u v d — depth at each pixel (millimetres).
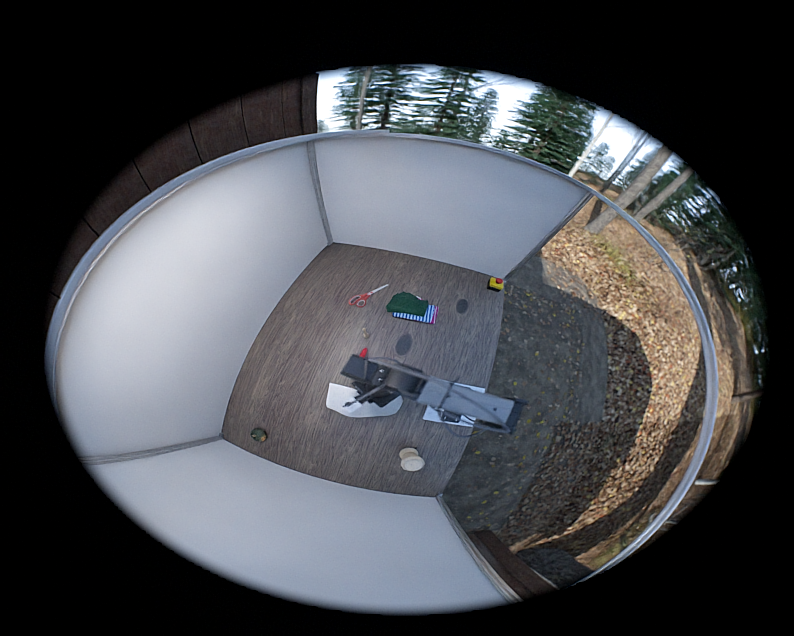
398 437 690
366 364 363
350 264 949
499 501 1245
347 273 926
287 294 854
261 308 731
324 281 898
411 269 973
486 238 750
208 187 179
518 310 2040
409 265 982
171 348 335
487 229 693
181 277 299
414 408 739
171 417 319
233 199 289
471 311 919
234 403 647
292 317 817
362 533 265
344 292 886
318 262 938
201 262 342
